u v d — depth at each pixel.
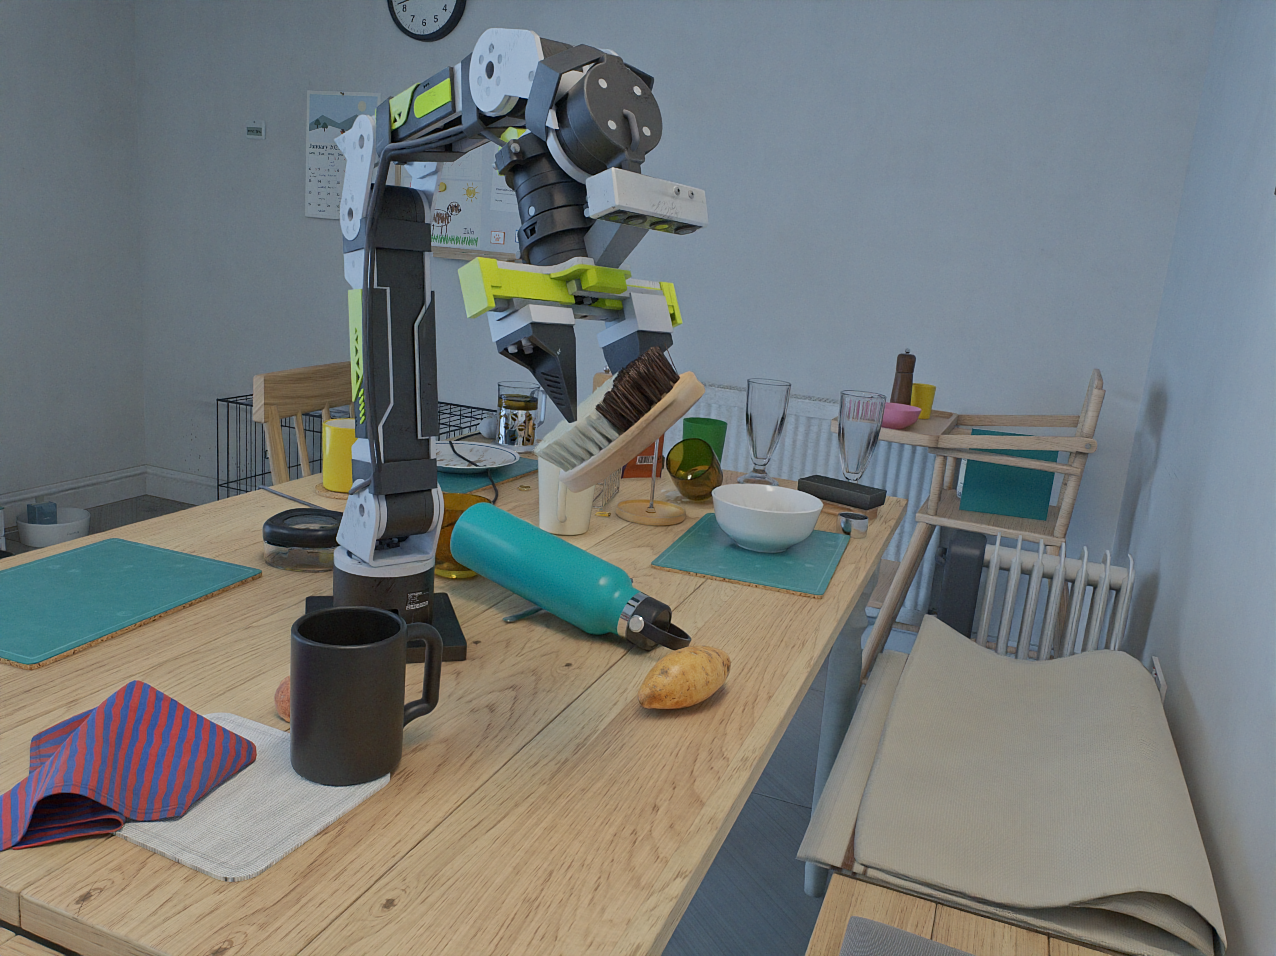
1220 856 1.189
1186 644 1.579
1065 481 2.511
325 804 0.677
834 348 2.925
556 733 0.807
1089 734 1.368
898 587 2.371
